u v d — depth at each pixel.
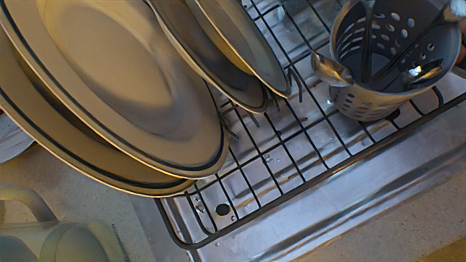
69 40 0.264
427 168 0.377
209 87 0.426
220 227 0.424
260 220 0.412
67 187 0.476
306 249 0.388
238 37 0.367
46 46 0.213
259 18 0.441
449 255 0.912
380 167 0.392
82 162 0.219
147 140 0.249
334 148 0.408
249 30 0.403
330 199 0.398
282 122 0.431
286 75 0.397
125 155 0.268
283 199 0.296
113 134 0.214
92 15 0.317
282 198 0.296
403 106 0.400
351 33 0.342
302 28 0.449
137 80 0.319
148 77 0.342
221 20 0.346
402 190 0.376
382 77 0.368
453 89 0.394
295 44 0.447
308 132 0.422
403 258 0.367
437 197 0.370
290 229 0.402
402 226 0.373
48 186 0.483
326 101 0.424
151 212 0.438
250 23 0.414
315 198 0.402
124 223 0.447
